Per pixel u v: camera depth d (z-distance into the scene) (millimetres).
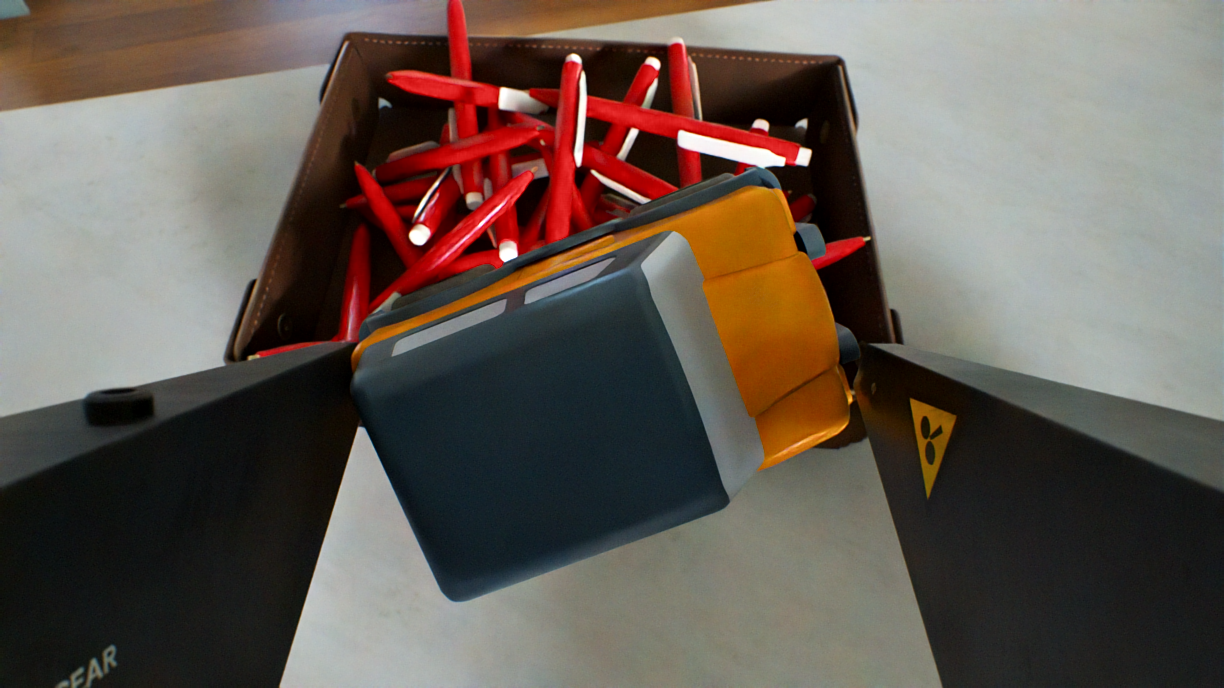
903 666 282
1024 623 81
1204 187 423
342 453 123
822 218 389
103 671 66
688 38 480
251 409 92
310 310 346
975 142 437
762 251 124
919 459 108
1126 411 80
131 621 69
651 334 106
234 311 358
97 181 400
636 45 397
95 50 1750
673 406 108
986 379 98
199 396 86
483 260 330
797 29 489
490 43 398
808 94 417
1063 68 476
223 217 389
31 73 1701
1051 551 76
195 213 390
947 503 99
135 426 72
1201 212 412
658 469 110
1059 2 514
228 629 87
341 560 297
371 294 362
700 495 111
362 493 312
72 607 62
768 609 292
